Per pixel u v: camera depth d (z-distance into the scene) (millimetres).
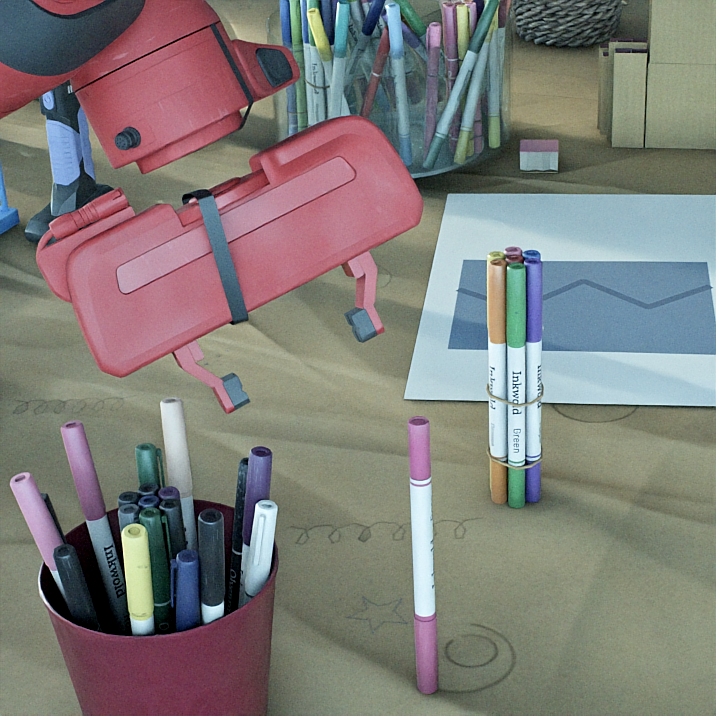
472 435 1204
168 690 827
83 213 851
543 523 1094
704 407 1223
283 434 1220
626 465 1155
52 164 1558
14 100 774
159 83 815
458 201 1615
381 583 1042
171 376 1313
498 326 1052
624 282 1426
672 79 1684
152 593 800
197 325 856
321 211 867
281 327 1383
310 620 1010
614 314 1370
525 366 1070
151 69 814
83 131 1552
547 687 941
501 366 1067
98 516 885
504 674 953
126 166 1758
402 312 1398
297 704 939
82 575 814
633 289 1412
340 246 870
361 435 1212
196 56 821
